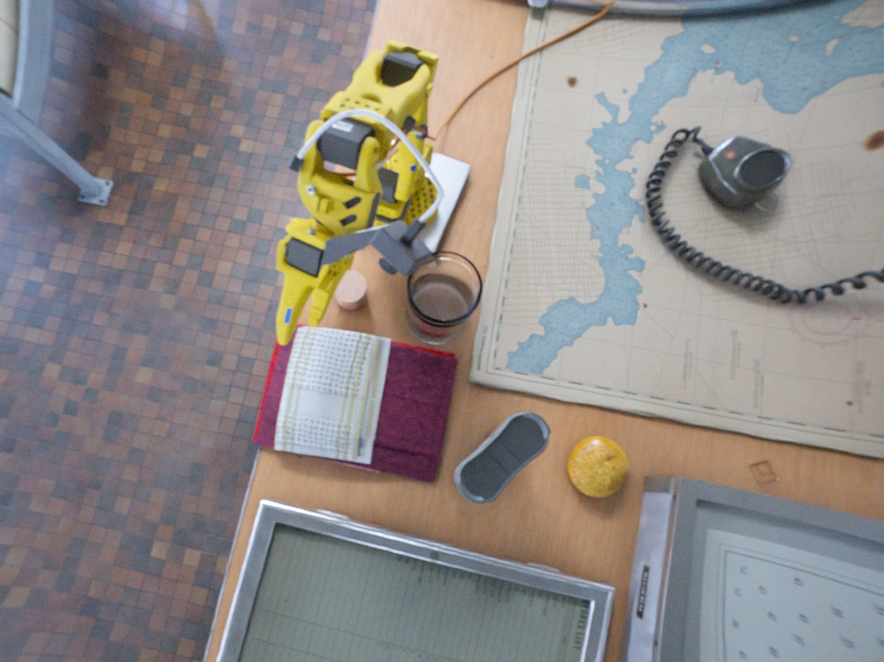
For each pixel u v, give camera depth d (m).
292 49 1.856
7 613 1.522
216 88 1.827
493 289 0.641
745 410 0.616
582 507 0.602
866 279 0.645
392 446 0.593
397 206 0.540
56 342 1.662
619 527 0.598
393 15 0.719
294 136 1.793
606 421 0.619
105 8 1.867
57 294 1.691
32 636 1.510
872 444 0.610
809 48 0.696
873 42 0.693
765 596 0.507
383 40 0.712
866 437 0.611
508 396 0.624
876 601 0.502
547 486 0.606
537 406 0.622
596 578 0.588
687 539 0.516
